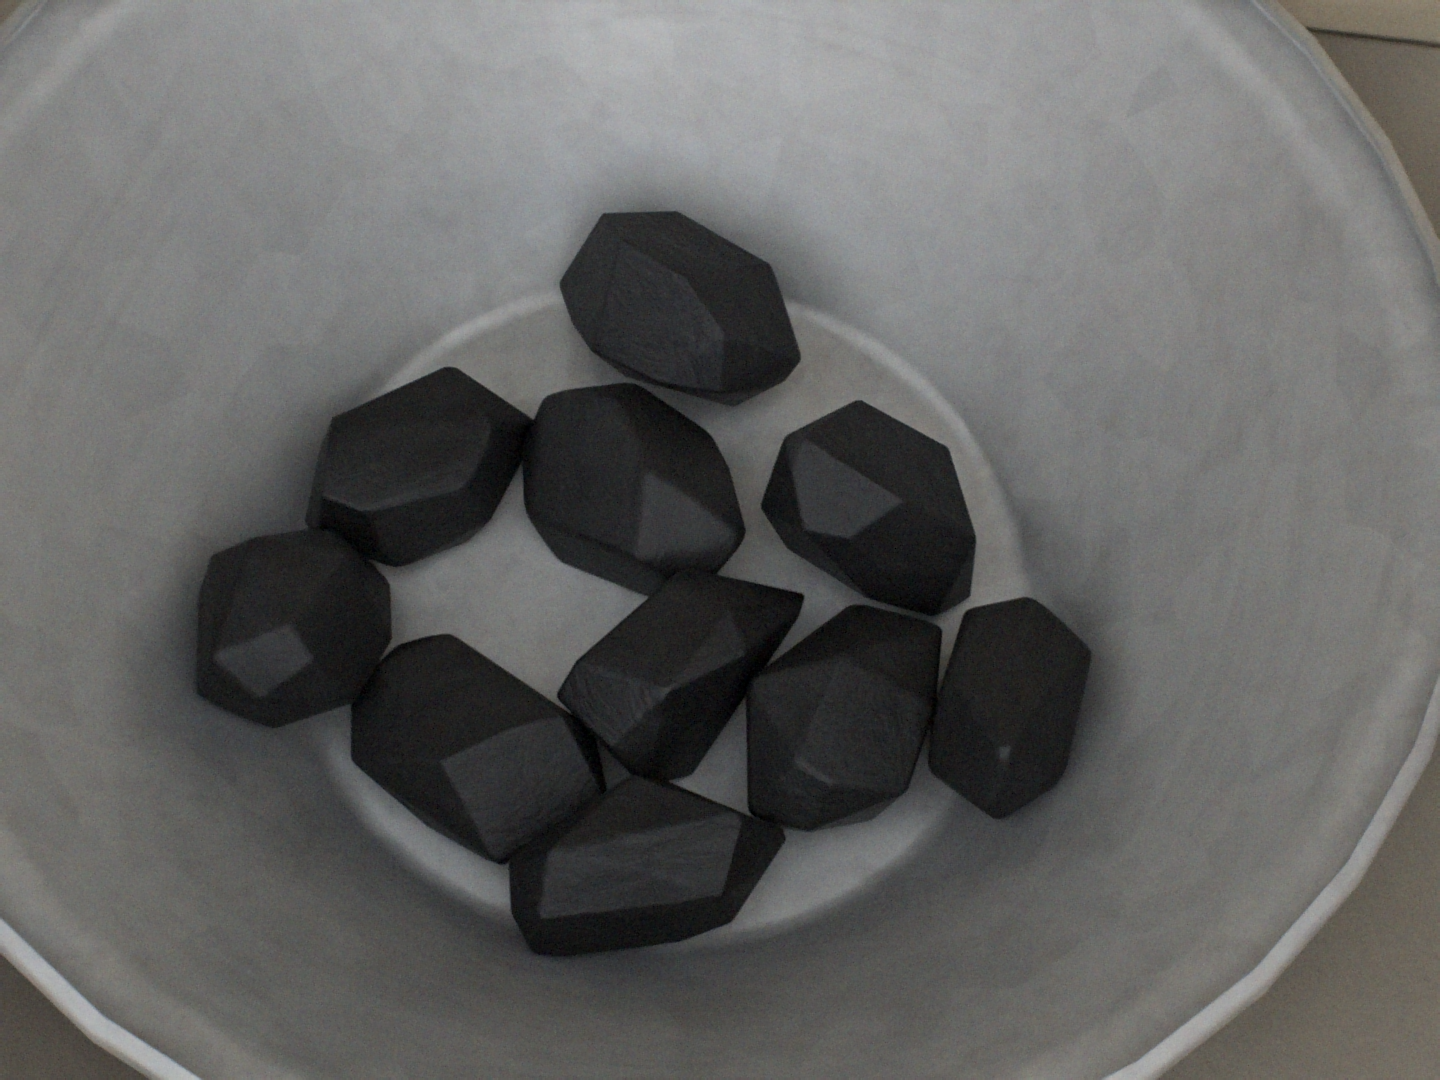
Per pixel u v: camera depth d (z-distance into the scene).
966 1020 0.634
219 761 0.697
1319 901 0.611
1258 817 0.642
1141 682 0.707
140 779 0.670
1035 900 0.672
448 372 0.754
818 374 0.781
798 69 0.765
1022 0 0.740
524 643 0.745
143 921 0.627
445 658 0.714
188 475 0.730
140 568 0.709
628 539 0.732
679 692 0.699
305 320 0.757
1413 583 0.653
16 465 0.687
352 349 0.767
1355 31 0.840
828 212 0.777
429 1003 0.654
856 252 0.779
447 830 0.704
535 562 0.755
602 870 0.678
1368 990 0.716
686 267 0.748
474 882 0.717
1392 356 0.680
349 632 0.702
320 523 0.734
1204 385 0.722
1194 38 0.719
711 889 0.679
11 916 0.610
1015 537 0.761
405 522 0.734
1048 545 0.752
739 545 0.736
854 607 0.727
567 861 0.678
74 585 0.689
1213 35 0.717
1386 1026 0.712
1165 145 0.728
